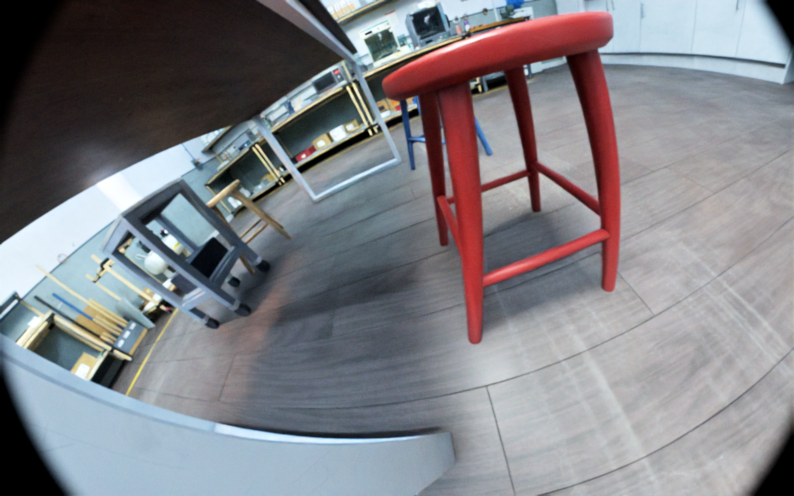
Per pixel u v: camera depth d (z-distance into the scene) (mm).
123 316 1243
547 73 2198
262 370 515
